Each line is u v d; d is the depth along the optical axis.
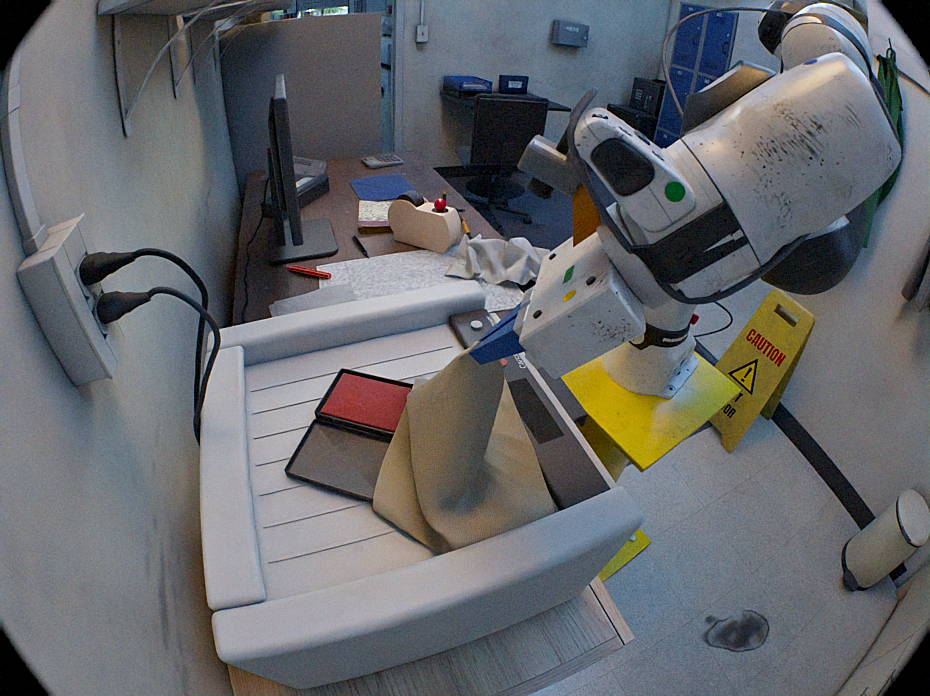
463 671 0.427
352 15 1.294
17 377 0.190
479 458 0.369
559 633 0.465
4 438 0.161
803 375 1.479
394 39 2.617
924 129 0.669
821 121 0.143
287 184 0.745
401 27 2.535
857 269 1.154
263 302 0.880
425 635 0.334
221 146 1.223
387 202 1.246
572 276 0.260
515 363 0.520
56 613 0.150
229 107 1.344
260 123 1.438
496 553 0.321
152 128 0.537
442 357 0.540
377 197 1.312
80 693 0.120
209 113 1.030
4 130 0.142
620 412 0.725
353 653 0.304
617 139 0.190
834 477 1.355
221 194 1.166
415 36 2.624
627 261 0.228
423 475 0.353
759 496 1.373
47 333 0.236
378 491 0.381
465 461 0.357
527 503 0.384
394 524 0.372
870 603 0.946
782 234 0.186
